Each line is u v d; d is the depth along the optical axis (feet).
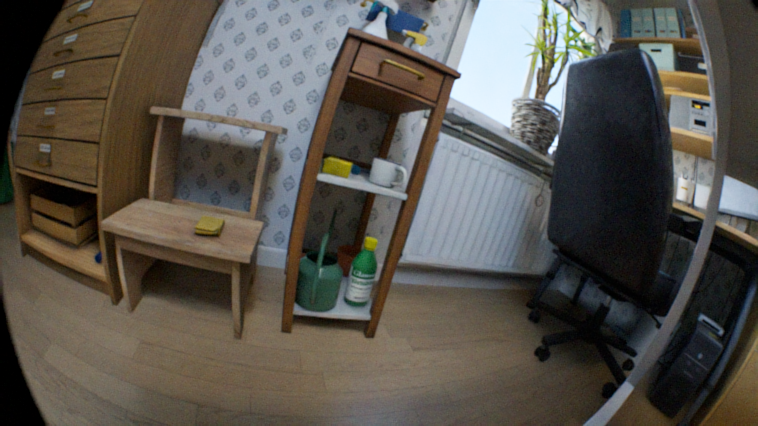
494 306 3.795
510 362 2.482
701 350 1.396
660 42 2.504
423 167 1.948
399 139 3.020
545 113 3.057
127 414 0.545
